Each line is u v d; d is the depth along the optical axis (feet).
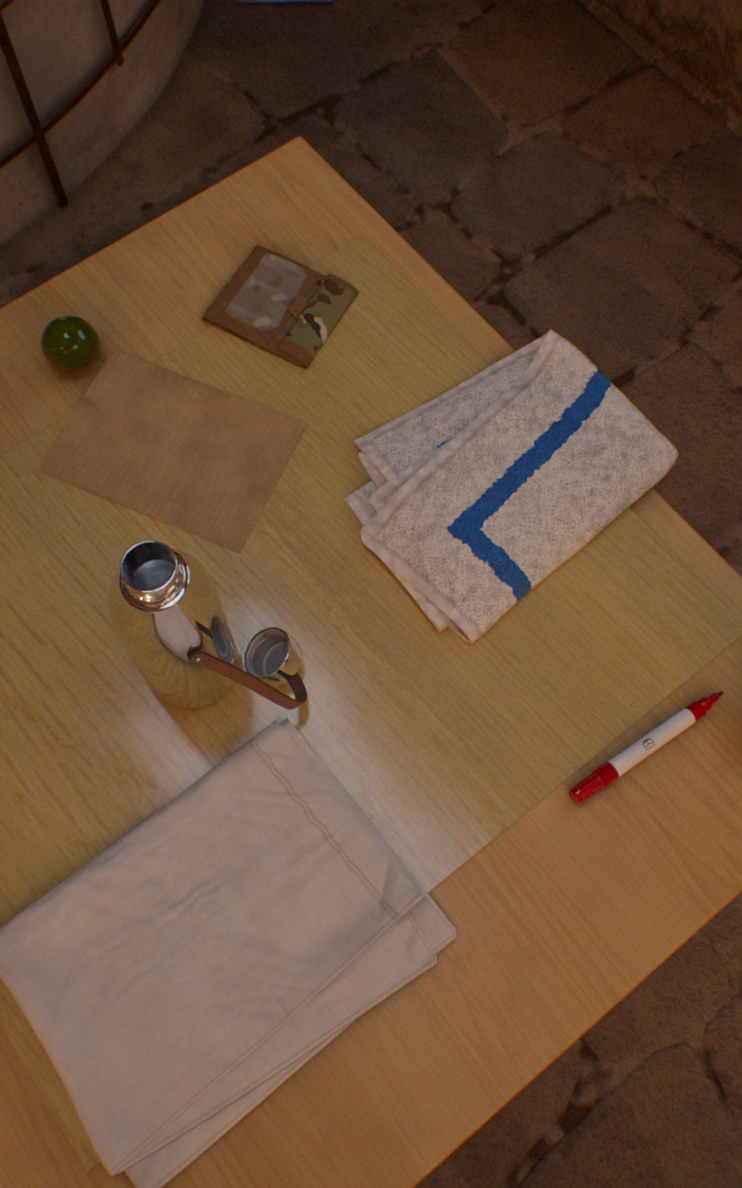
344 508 2.808
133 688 2.612
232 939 2.351
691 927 2.387
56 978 2.312
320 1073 2.272
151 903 2.382
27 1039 2.298
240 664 2.636
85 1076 2.230
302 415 2.923
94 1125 2.197
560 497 2.697
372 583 2.721
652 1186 4.244
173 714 2.586
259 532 2.781
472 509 2.687
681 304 5.962
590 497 2.709
